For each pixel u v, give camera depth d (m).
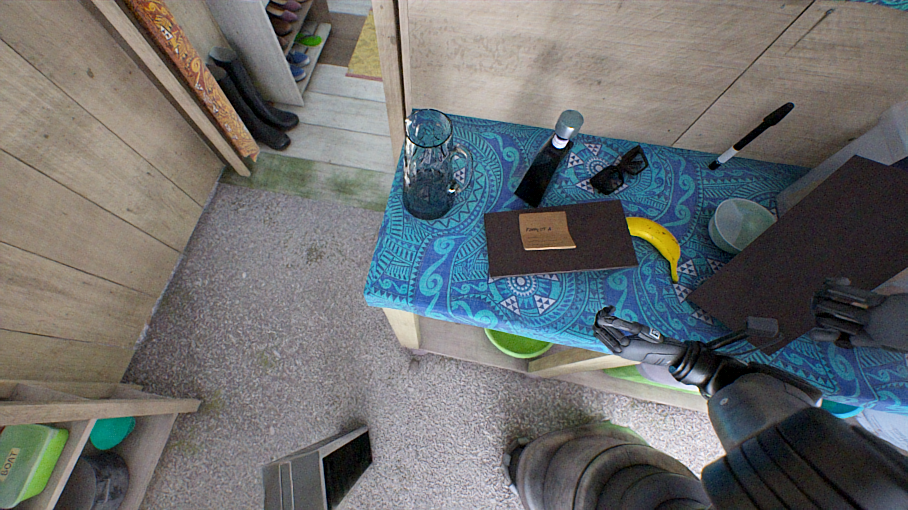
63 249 1.068
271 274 1.517
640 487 0.682
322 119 1.835
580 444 0.943
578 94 0.621
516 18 0.525
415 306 0.587
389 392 1.328
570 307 0.569
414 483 1.216
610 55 0.546
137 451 1.156
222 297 1.483
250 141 1.580
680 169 0.663
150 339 1.424
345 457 0.891
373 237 1.573
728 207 0.591
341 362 1.373
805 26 0.457
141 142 1.259
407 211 0.643
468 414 1.294
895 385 0.516
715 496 0.201
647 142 0.687
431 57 0.616
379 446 1.261
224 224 1.615
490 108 0.692
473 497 1.197
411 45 0.603
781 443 0.186
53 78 0.968
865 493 0.150
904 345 0.270
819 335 0.330
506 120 0.712
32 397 0.923
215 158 1.642
